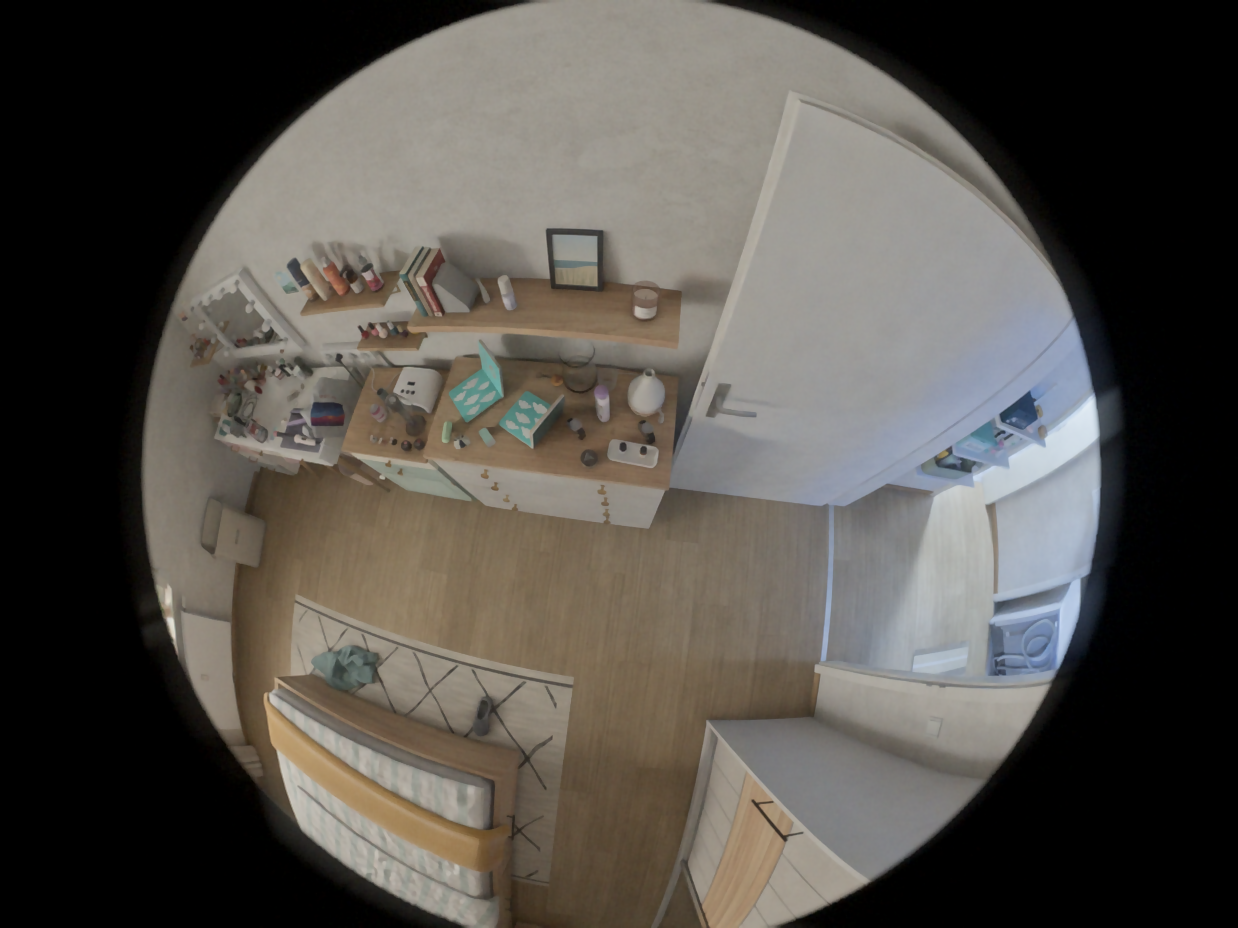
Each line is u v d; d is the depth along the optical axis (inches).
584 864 58.76
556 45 15.43
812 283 29.01
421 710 70.86
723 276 39.33
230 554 66.10
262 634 72.49
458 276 38.93
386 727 60.33
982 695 26.55
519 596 80.53
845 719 57.73
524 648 77.01
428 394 58.92
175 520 48.91
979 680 30.04
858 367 38.20
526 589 81.05
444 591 80.26
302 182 23.90
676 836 62.13
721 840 45.77
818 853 21.54
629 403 55.31
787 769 42.52
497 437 55.22
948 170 13.55
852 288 28.14
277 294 42.60
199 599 56.11
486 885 41.42
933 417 43.19
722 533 85.42
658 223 33.85
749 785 45.25
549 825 62.73
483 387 57.20
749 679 75.15
